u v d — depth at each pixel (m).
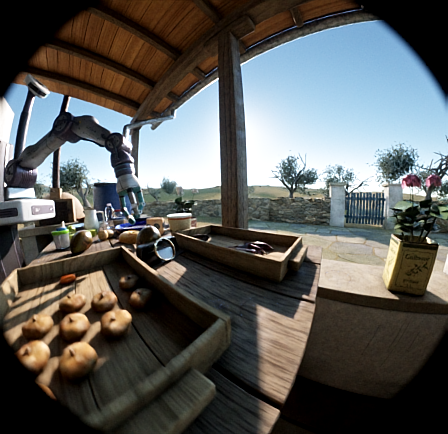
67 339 0.074
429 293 0.185
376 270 0.426
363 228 3.515
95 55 0.675
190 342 0.117
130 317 0.130
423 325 0.156
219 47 0.633
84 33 0.409
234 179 0.701
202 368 0.085
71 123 0.251
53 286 0.154
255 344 0.120
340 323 0.361
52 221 1.091
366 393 0.220
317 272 0.255
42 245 1.097
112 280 0.219
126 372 0.071
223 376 0.086
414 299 0.204
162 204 9.110
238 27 0.532
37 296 0.115
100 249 0.404
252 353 0.109
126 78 1.133
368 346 0.278
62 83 0.771
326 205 4.341
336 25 0.411
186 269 0.303
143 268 0.221
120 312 0.128
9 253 0.207
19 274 0.116
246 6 0.421
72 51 0.485
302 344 0.110
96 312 0.133
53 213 0.391
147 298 0.165
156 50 0.857
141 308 0.154
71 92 1.024
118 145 0.306
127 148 0.342
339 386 0.315
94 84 1.061
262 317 0.159
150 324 0.135
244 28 0.538
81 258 0.234
